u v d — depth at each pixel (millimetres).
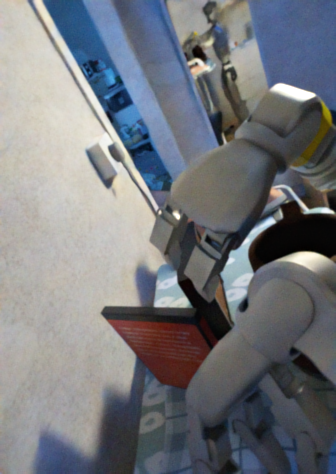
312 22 1594
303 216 335
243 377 211
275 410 219
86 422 406
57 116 617
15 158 455
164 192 1790
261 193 246
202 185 264
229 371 215
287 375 232
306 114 255
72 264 493
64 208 527
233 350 217
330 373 172
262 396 377
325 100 1799
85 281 510
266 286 194
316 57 1676
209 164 270
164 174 3706
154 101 1706
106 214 668
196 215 259
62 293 448
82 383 424
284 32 1617
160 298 608
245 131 264
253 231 638
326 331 175
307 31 1613
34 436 330
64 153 592
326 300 173
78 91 760
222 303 475
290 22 1593
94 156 688
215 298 416
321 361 177
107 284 571
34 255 421
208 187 261
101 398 449
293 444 326
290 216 346
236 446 348
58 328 416
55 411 366
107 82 3763
